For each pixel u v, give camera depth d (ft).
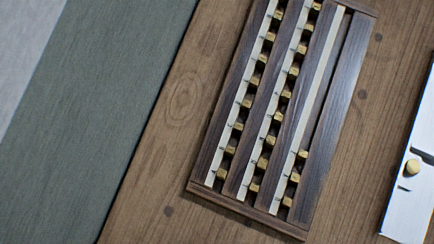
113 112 1.831
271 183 2.162
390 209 2.186
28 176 1.355
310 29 2.232
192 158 2.241
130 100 1.973
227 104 2.222
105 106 1.728
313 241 2.174
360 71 2.298
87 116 1.604
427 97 2.267
